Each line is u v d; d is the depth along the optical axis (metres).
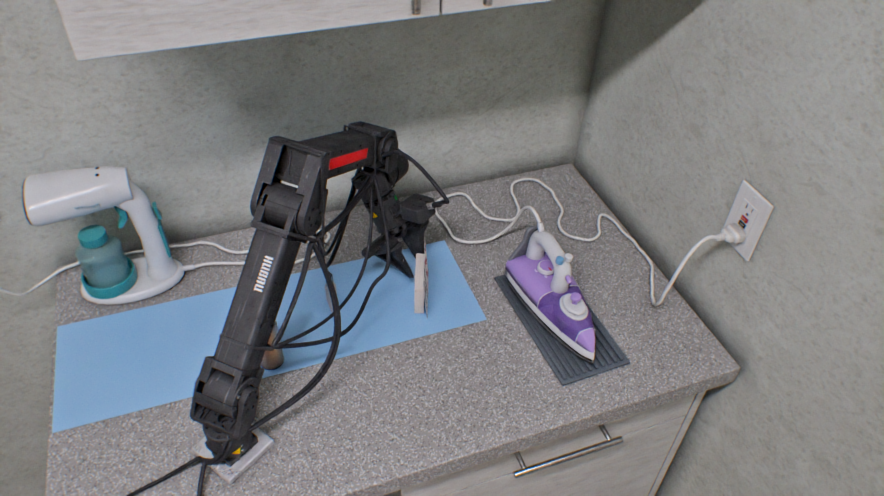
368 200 1.178
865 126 0.855
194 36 0.789
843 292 0.941
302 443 1.020
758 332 1.120
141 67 1.101
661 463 1.416
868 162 0.861
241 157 1.273
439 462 1.006
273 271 0.922
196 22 0.780
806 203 0.969
